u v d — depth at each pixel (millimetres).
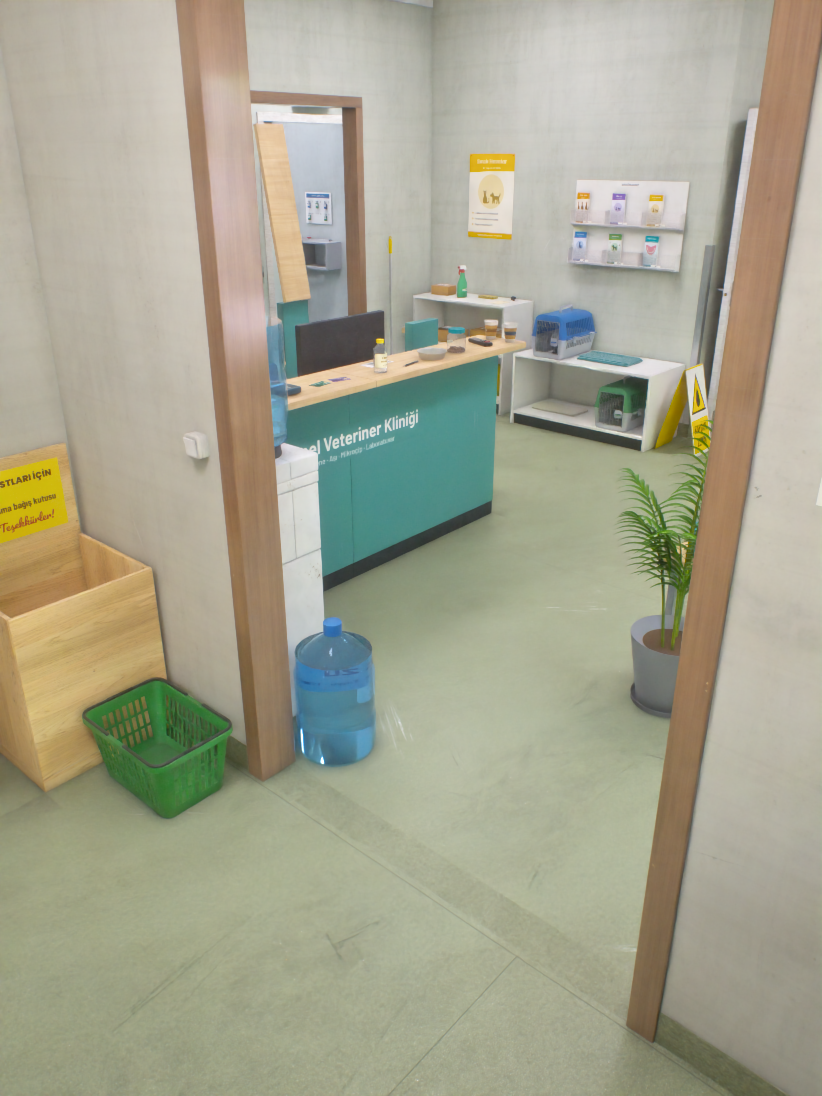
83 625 2706
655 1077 1911
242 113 2096
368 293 6812
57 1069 1931
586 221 6133
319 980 2137
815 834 1554
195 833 2601
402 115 6574
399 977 2145
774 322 1327
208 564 2642
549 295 6602
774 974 1709
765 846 1631
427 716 3141
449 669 3427
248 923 2296
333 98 6037
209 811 2688
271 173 5347
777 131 1236
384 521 4222
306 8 5692
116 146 2300
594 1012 2056
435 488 4457
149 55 2100
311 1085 1896
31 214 2698
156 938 2253
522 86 6224
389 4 6196
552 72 6044
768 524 1435
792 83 1205
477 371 4455
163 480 2665
